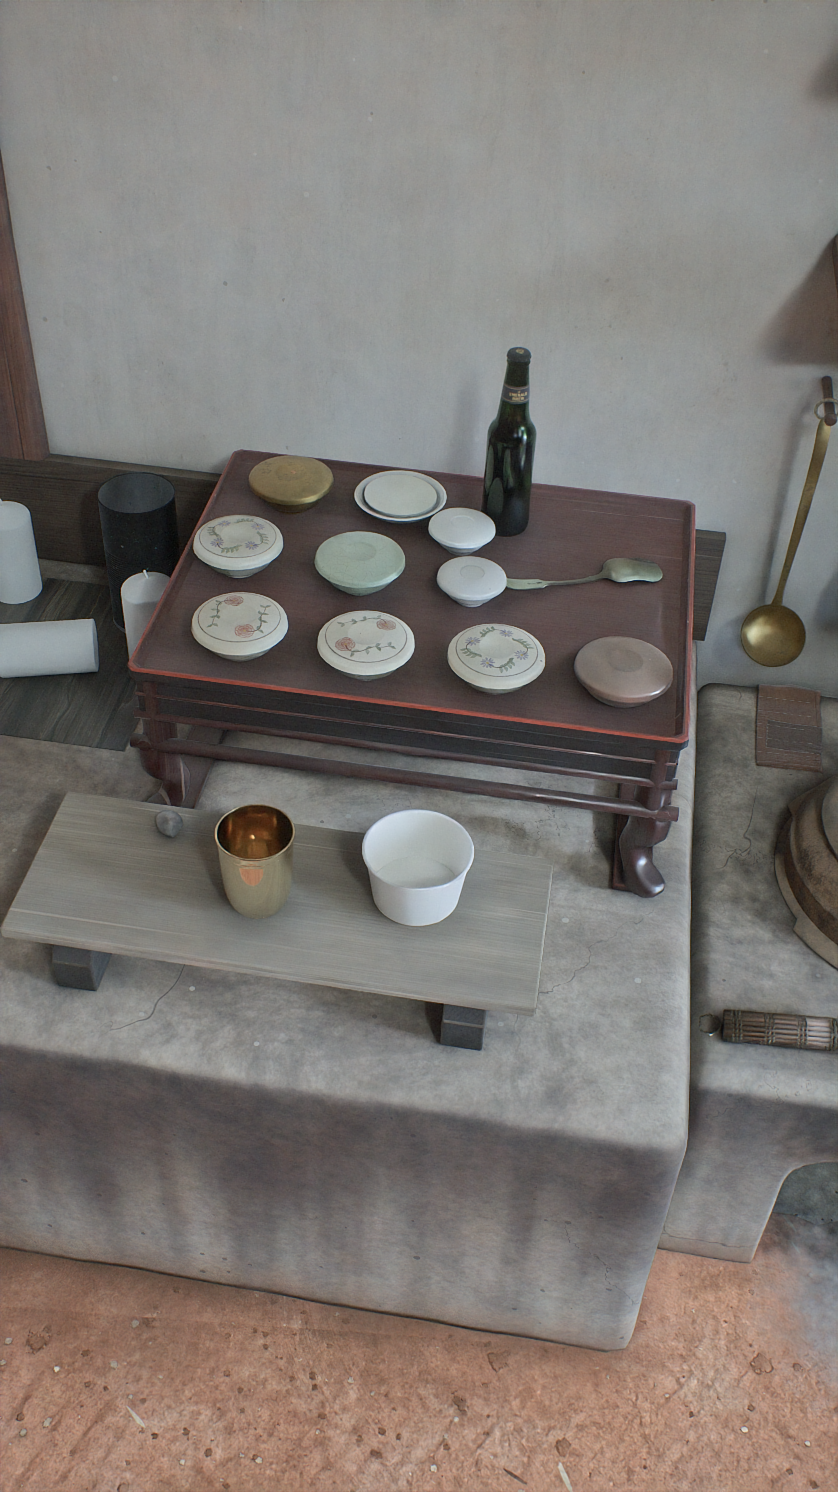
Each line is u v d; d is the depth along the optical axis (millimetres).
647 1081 1470
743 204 1631
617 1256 1564
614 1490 1594
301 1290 1729
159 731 1607
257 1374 1676
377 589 1650
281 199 1714
